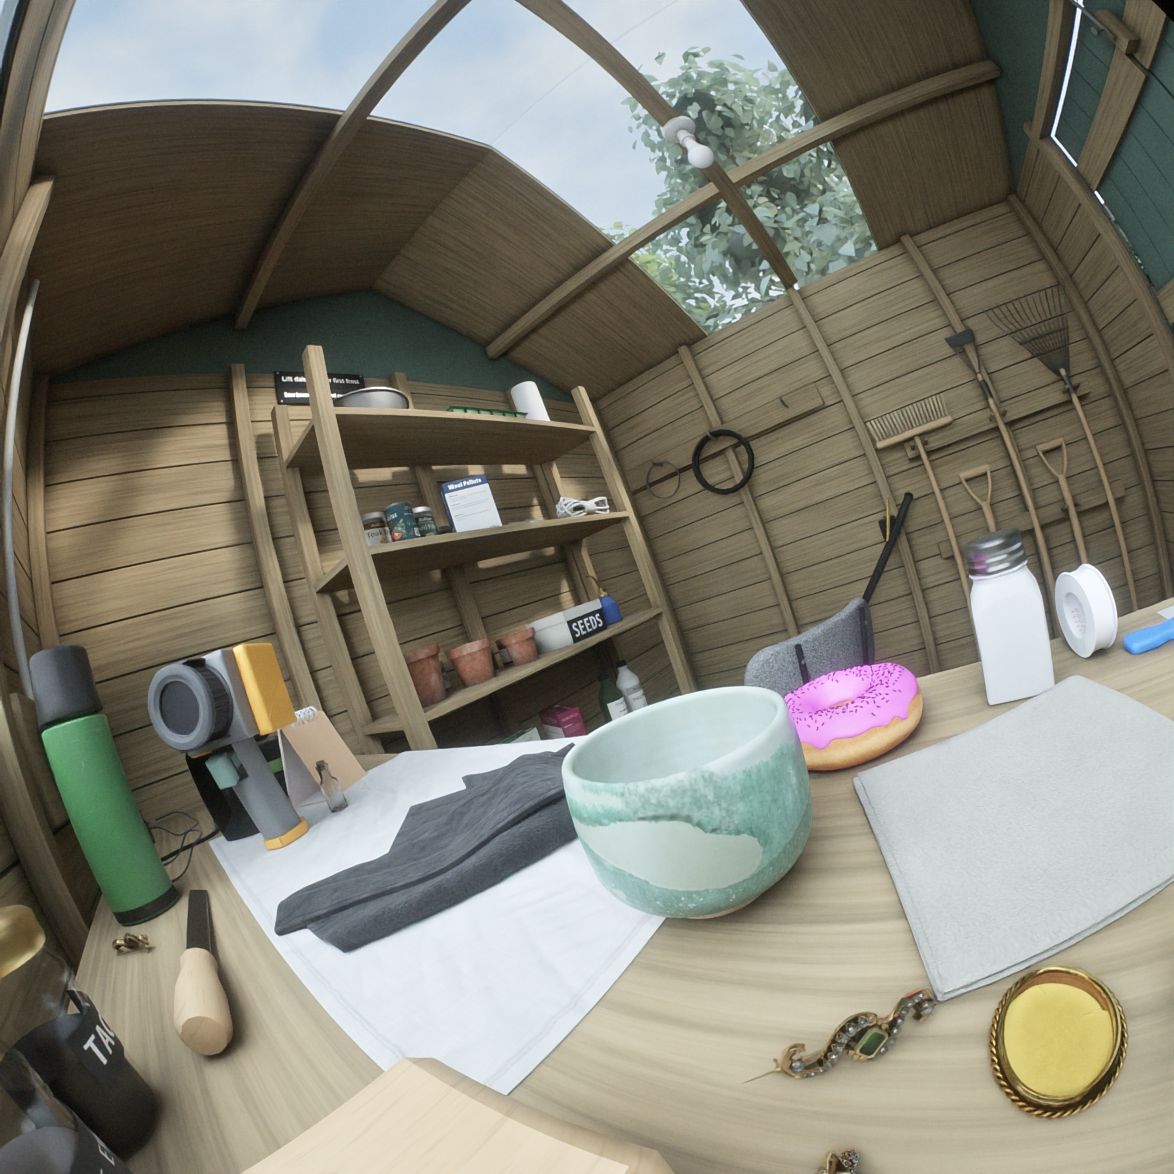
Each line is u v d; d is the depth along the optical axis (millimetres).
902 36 529
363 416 1026
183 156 467
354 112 607
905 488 1638
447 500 1307
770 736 154
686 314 1868
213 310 1010
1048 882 87
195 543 946
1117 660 166
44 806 294
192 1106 81
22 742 293
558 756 412
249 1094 96
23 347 385
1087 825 94
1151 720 103
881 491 1668
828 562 1905
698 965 144
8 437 376
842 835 186
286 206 811
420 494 1513
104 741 299
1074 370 1057
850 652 991
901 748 233
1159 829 66
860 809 199
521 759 374
